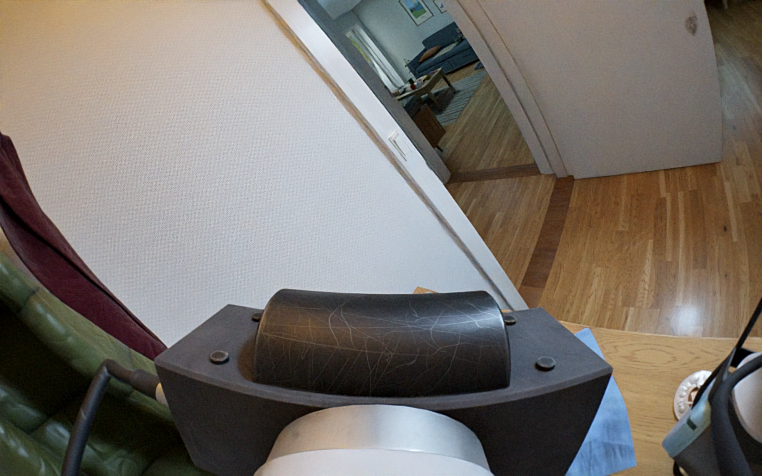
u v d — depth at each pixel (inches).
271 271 22.01
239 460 2.14
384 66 292.83
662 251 32.94
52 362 3.13
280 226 23.01
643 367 8.50
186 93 19.77
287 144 24.23
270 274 21.93
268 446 2.14
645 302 29.89
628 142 45.48
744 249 18.92
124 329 9.10
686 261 27.85
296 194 24.16
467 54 195.11
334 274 25.09
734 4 39.49
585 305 38.36
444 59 210.76
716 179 29.96
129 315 10.21
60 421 2.43
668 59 30.28
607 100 43.79
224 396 2.21
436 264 32.16
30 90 11.74
